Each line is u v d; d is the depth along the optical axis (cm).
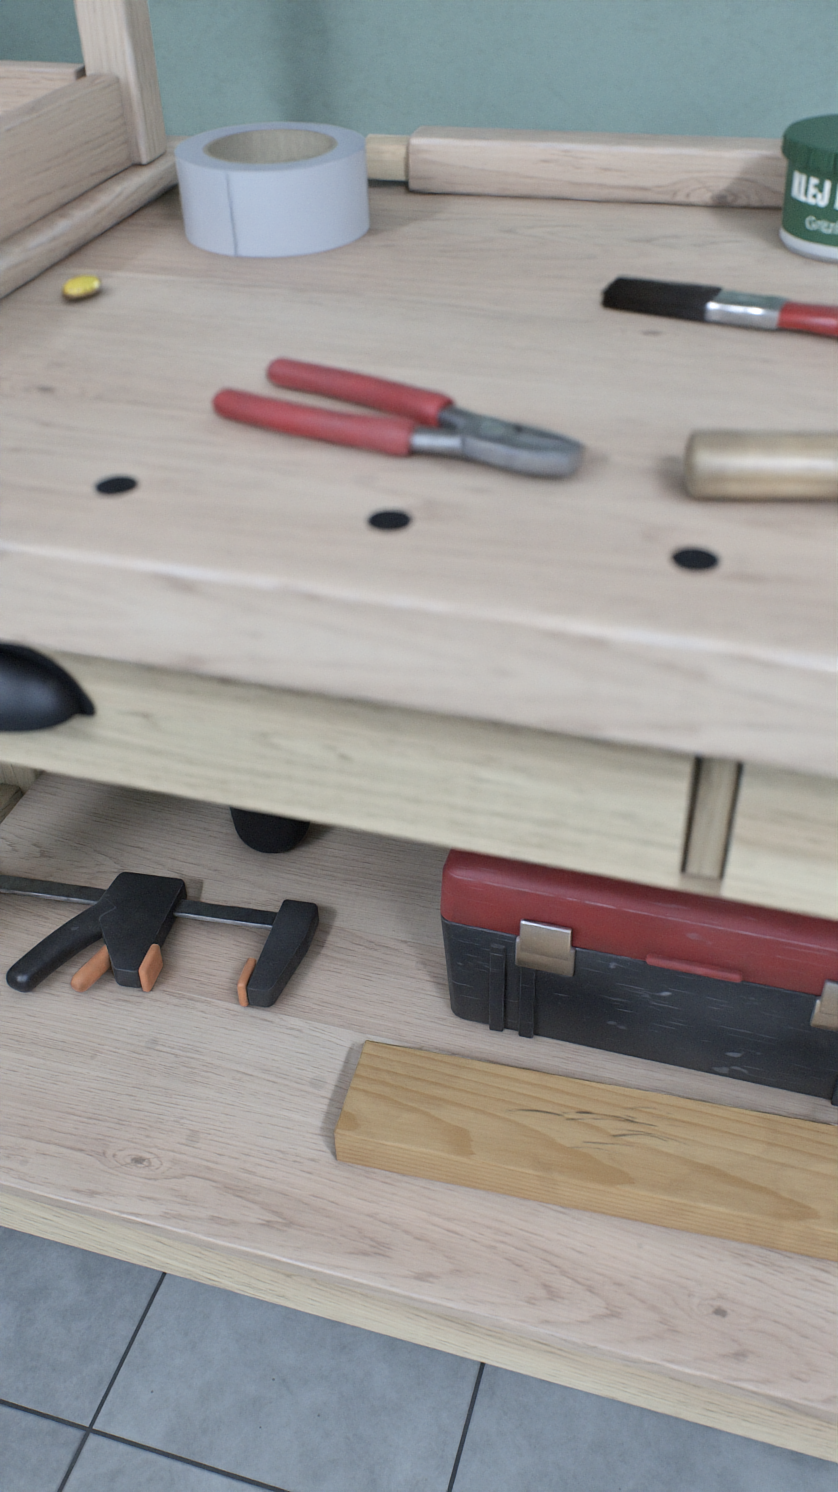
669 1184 92.0
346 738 59.1
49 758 65.9
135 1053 106.8
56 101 75.8
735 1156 93.7
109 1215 95.7
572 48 88.6
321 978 112.7
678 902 94.3
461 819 60.1
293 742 60.2
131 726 62.7
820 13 83.2
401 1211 95.0
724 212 81.5
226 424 58.5
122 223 82.4
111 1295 116.2
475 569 48.1
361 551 49.3
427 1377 109.8
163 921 115.3
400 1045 106.9
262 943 116.1
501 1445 105.4
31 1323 114.3
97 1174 98.0
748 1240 92.0
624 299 68.1
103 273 74.9
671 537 49.7
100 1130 101.0
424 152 84.4
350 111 95.4
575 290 71.1
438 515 51.4
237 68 95.8
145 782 64.9
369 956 114.6
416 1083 99.3
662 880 58.8
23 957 112.0
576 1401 108.0
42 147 74.9
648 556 48.6
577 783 56.8
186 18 94.7
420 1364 110.7
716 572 47.6
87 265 76.1
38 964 111.3
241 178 73.9
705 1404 89.0
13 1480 104.1
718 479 50.4
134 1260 100.9
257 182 73.9
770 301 65.6
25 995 111.9
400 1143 95.2
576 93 90.2
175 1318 114.3
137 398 61.0
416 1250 92.6
